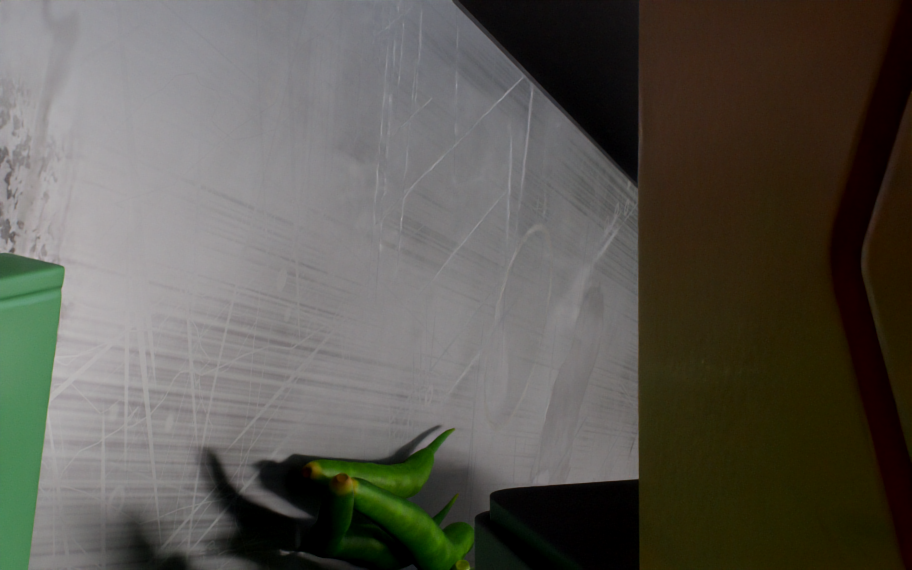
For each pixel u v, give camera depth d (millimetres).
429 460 420
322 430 364
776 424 57
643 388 70
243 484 328
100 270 257
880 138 51
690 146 64
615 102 743
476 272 450
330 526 330
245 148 297
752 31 58
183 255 283
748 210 59
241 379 317
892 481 50
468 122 416
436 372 435
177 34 265
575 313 573
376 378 390
